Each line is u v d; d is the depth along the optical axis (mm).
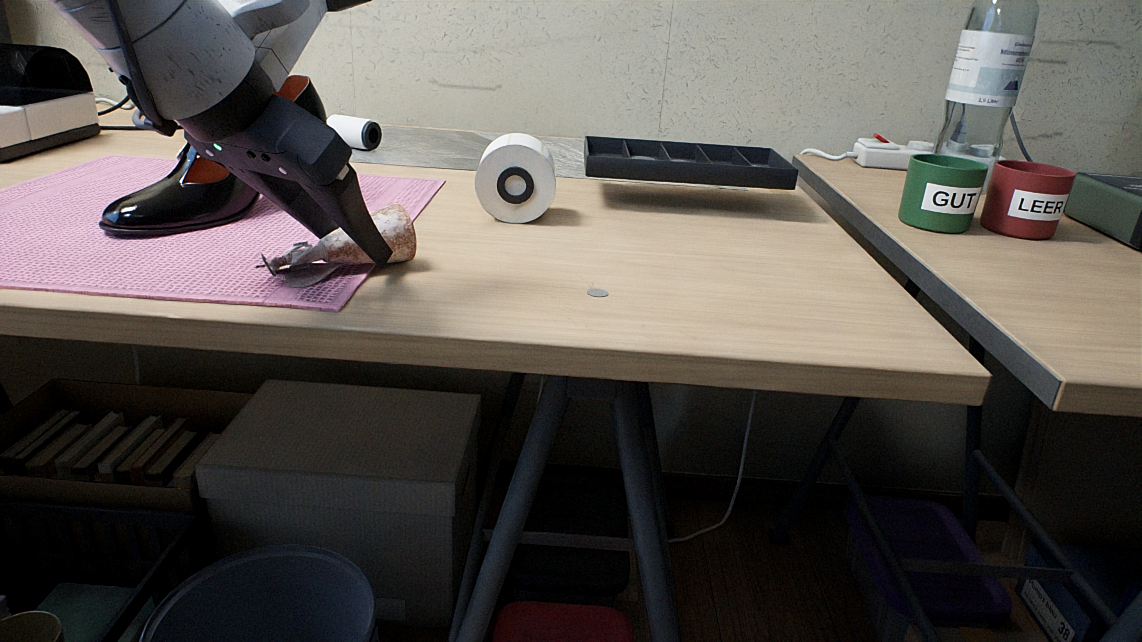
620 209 860
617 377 535
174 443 1298
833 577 1406
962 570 1097
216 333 530
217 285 571
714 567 1410
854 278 694
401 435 1212
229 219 708
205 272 593
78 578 1150
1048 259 793
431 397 1329
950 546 1302
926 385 531
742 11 1219
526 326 548
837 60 1245
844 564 1441
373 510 1129
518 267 661
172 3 410
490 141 1172
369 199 819
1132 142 1284
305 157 475
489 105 1290
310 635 1068
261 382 1523
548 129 1304
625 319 572
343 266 626
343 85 1284
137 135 1050
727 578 1385
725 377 533
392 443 1190
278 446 1162
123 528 1145
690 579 1376
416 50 1257
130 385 1373
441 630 1230
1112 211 878
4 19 1163
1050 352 568
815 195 1337
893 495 1575
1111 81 1245
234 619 1022
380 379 1512
